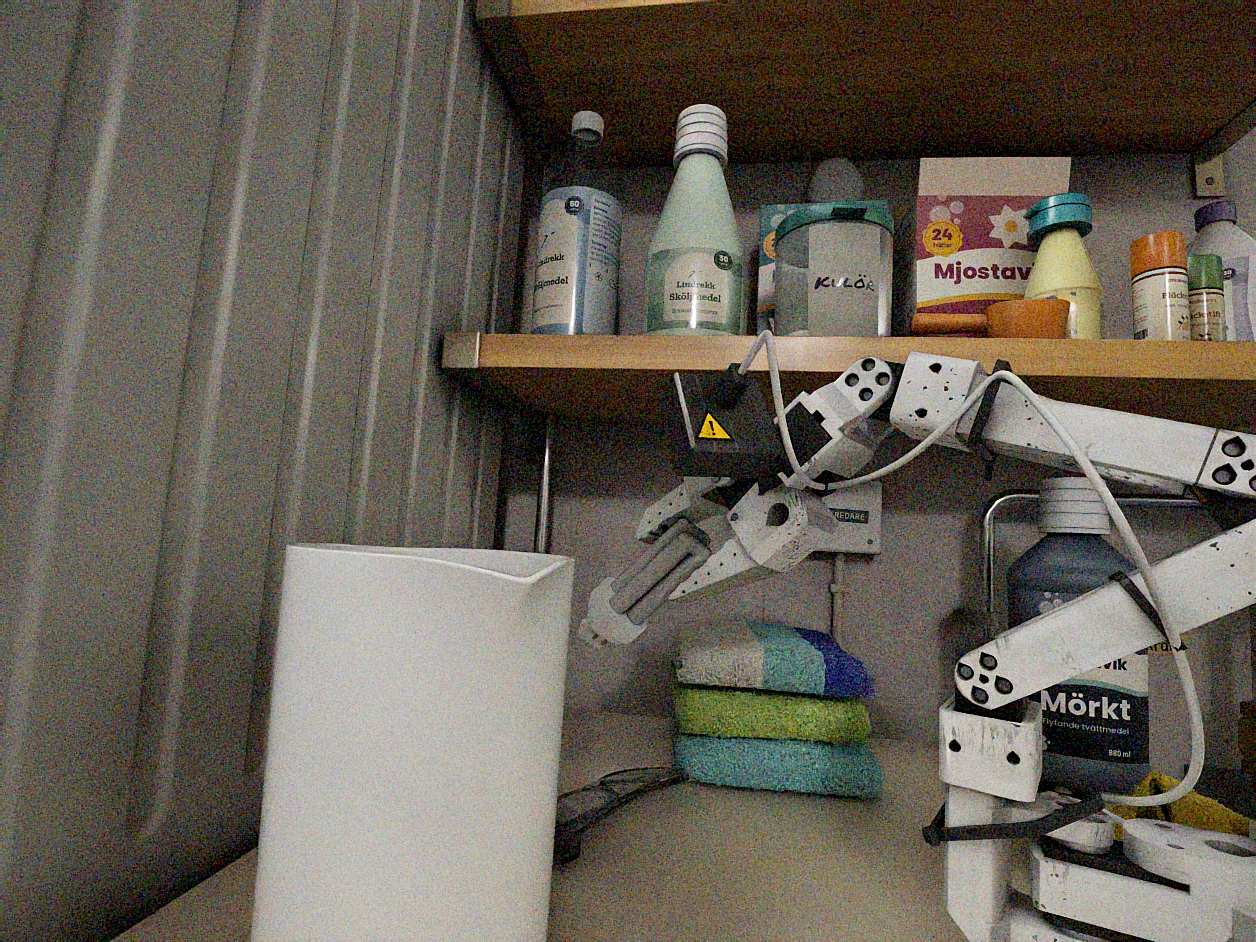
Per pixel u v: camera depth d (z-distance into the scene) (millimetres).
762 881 324
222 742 322
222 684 321
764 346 500
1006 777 237
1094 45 562
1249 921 200
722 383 270
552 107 694
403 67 474
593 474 762
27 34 217
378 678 192
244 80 321
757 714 446
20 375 224
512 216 714
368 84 426
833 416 289
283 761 199
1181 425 219
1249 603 203
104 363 253
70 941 245
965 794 248
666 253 556
